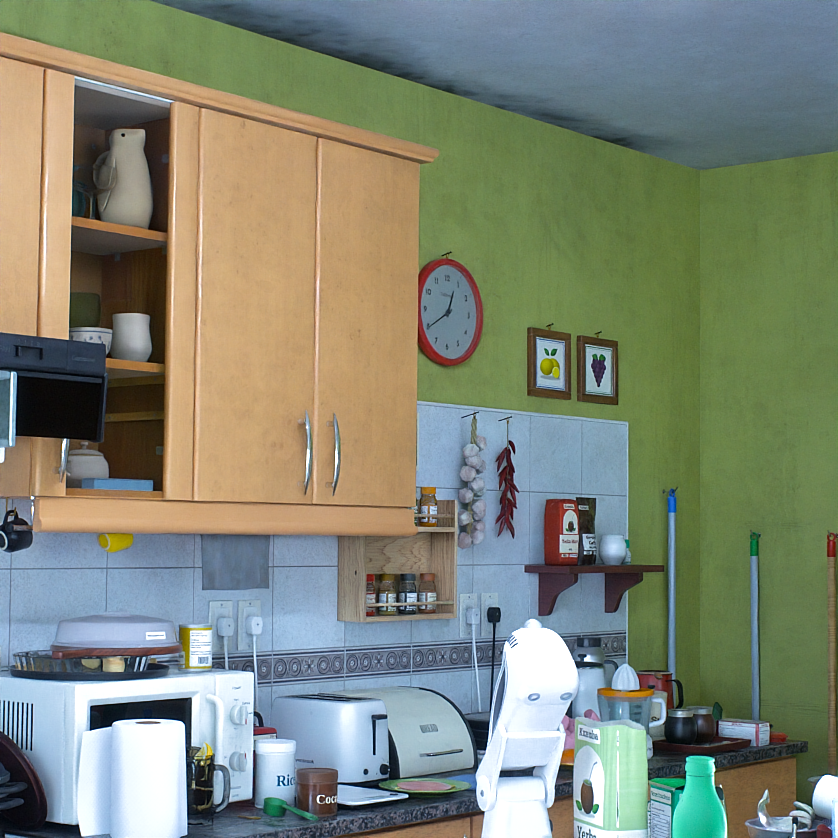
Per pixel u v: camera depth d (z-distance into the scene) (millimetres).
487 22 4143
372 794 3704
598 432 5272
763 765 4795
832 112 4977
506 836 2457
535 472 5027
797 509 5490
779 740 4899
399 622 4561
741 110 4966
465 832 3819
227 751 3571
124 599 3871
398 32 4232
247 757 3612
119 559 3864
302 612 4292
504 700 2446
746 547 5594
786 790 4886
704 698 5659
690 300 5705
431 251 4721
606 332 5335
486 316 4892
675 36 4241
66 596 3751
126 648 3425
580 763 2558
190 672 3592
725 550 5641
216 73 4144
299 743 3959
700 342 5741
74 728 3283
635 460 5431
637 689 4471
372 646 4478
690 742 4667
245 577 3785
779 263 5576
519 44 4325
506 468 4867
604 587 5269
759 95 4796
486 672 4827
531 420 5021
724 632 5627
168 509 3593
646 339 5501
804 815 2929
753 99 4840
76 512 3415
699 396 5727
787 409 5530
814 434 5467
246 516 3759
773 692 5507
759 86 4701
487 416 4868
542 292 5095
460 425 4777
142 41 3974
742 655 5582
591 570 4956
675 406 5615
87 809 3284
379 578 4461
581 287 5244
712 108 4947
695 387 5710
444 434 4725
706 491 5697
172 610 3975
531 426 5020
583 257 5257
